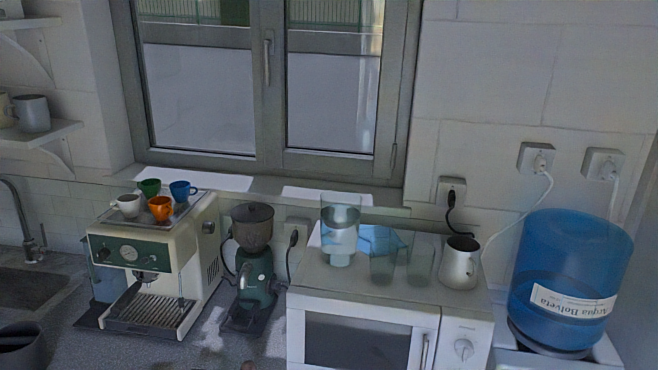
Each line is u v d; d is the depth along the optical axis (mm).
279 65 1329
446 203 1244
